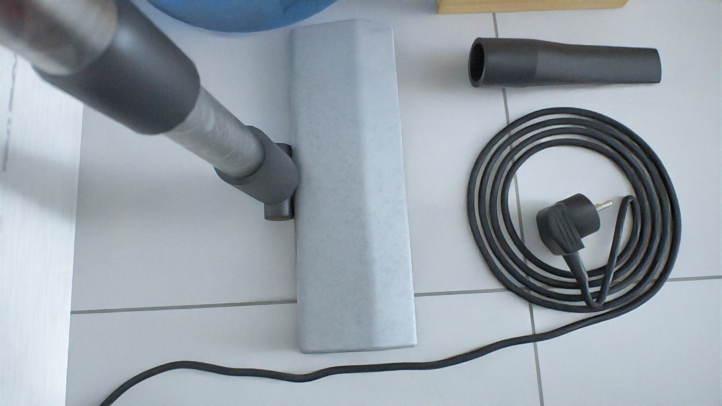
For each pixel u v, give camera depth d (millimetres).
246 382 387
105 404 376
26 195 350
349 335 355
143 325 396
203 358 391
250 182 317
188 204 416
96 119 431
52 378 369
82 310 398
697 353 395
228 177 320
